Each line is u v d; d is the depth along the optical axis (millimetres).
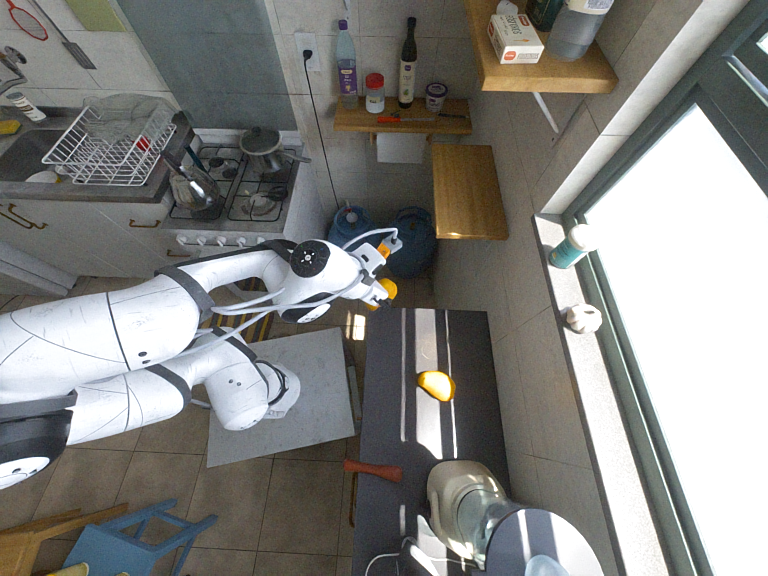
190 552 1297
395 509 671
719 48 327
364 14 940
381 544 642
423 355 834
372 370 815
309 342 998
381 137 1167
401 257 1650
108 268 1706
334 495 1392
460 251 1256
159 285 367
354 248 1618
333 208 1815
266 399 605
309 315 501
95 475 1431
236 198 1164
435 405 773
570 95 523
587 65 424
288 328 1776
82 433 395
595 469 410
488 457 718
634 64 387
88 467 1446
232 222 1108
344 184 1625
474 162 881
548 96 597
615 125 430
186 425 1532
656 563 356
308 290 459
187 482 1417
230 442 860
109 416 413
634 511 380
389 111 1128
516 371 690
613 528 375
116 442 1496
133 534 1326
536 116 643
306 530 1332
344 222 1669
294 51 1044
